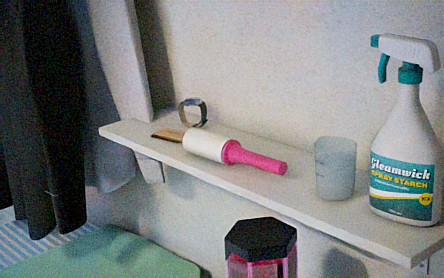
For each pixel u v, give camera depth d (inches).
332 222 39.34
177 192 64.86
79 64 62.09
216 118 56.88
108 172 65.10
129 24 55.44
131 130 56.02
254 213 56.66
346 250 49.58
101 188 65.91
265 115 52.08
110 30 57.20
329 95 46.49
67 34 55.71
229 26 52.29
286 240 43.10
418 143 36.67
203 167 47.95
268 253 42.53
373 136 44.58
